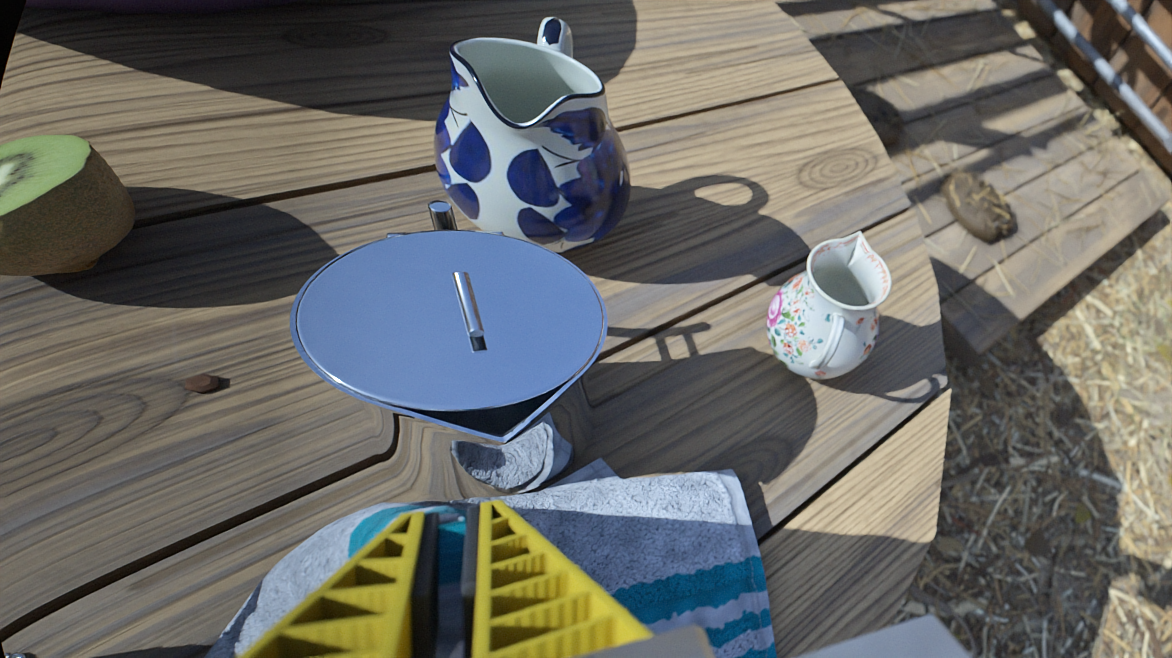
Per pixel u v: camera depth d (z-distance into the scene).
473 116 0.267
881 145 0.523
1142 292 1.676
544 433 0.261
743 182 0.433
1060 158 1.601
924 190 1.282
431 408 0.209
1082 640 1.104
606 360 0.335
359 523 0.169
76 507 0.229
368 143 0.325
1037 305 1.307
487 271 0.235
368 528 0.162
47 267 0.236
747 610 0.309
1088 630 1.120
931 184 1.301
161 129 0.288
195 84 0.301
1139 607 1.202
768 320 0.355
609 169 0.309
